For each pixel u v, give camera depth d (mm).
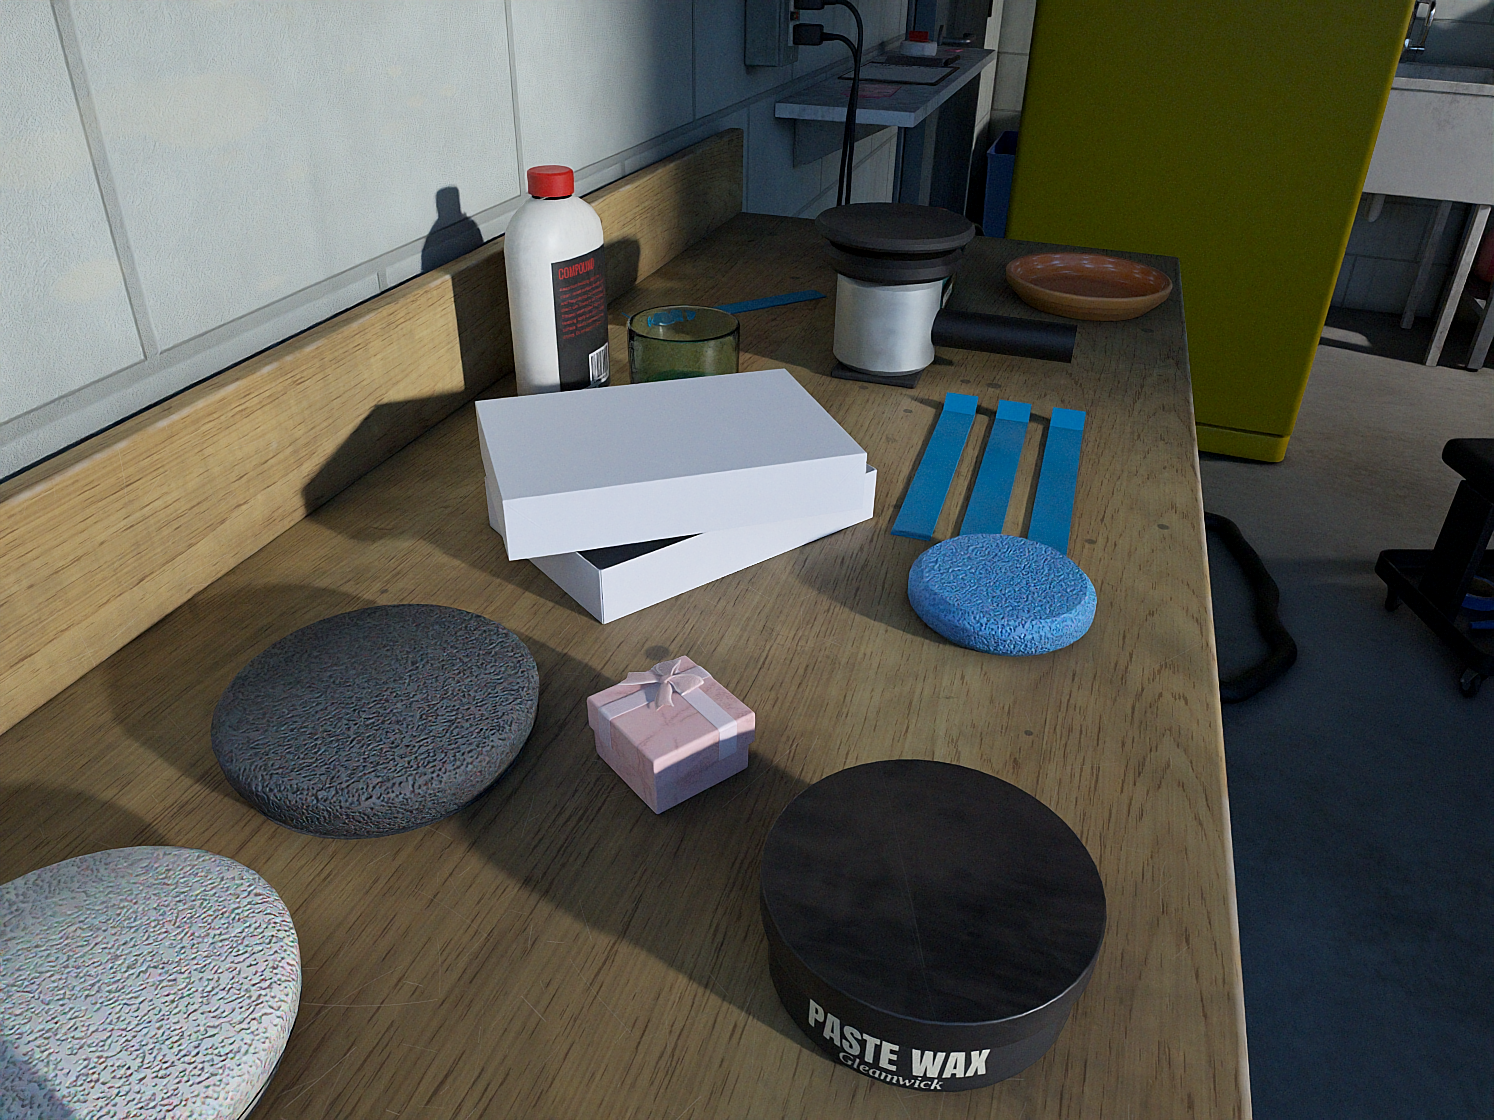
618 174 1054
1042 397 840
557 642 546
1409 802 1731
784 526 617
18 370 482
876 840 375
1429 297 3923
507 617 564
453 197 791
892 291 815
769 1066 346
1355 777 1782
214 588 582
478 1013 361
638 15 1031
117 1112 295
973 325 837
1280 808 1716
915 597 563
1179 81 2478
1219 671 2032
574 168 964
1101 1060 350
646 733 438
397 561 610
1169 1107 336
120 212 519
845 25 1787
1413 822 1692
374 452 705
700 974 376
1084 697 516
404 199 735
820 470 583
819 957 332
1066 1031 359
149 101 522
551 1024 358
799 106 1482
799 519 623
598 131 996
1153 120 2535
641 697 458
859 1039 333
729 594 588
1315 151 2447
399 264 743
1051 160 2656
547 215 708
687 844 429
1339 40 2330
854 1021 325
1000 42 3960
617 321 975
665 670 471
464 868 416
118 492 513
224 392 568
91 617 510
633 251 1049
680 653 540
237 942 347
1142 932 395
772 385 668
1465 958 1463
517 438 594
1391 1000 1404
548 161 916
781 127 1543
